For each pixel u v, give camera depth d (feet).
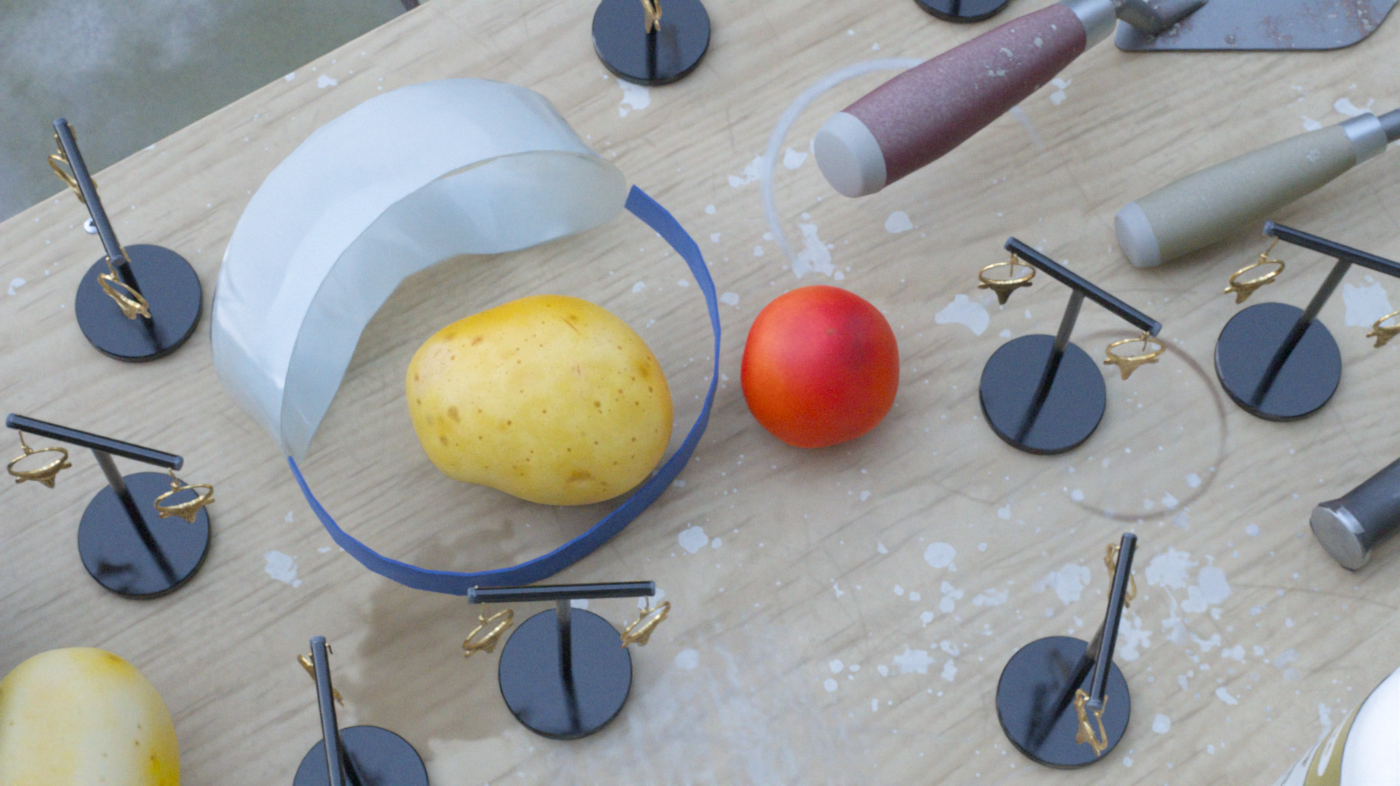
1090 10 2.741
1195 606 2.653
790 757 2.574
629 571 2.654
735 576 2.655
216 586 2.636
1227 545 2.683
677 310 2.784
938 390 2.751
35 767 2.324
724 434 2.723
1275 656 2.632
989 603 2.649
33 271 2.784
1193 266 2.822
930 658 2.622
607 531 2.639
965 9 2.936
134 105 5.650
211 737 2.568
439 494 2.685
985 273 2.812
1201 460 2.724
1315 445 2.734
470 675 2.602
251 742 2.567
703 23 2.920
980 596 2.652
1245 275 2.819
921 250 2.823
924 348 2.772
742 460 2.710
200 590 2.634
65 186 5.559
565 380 2.512
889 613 2.642
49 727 2.339
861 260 2.815
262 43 5.727
